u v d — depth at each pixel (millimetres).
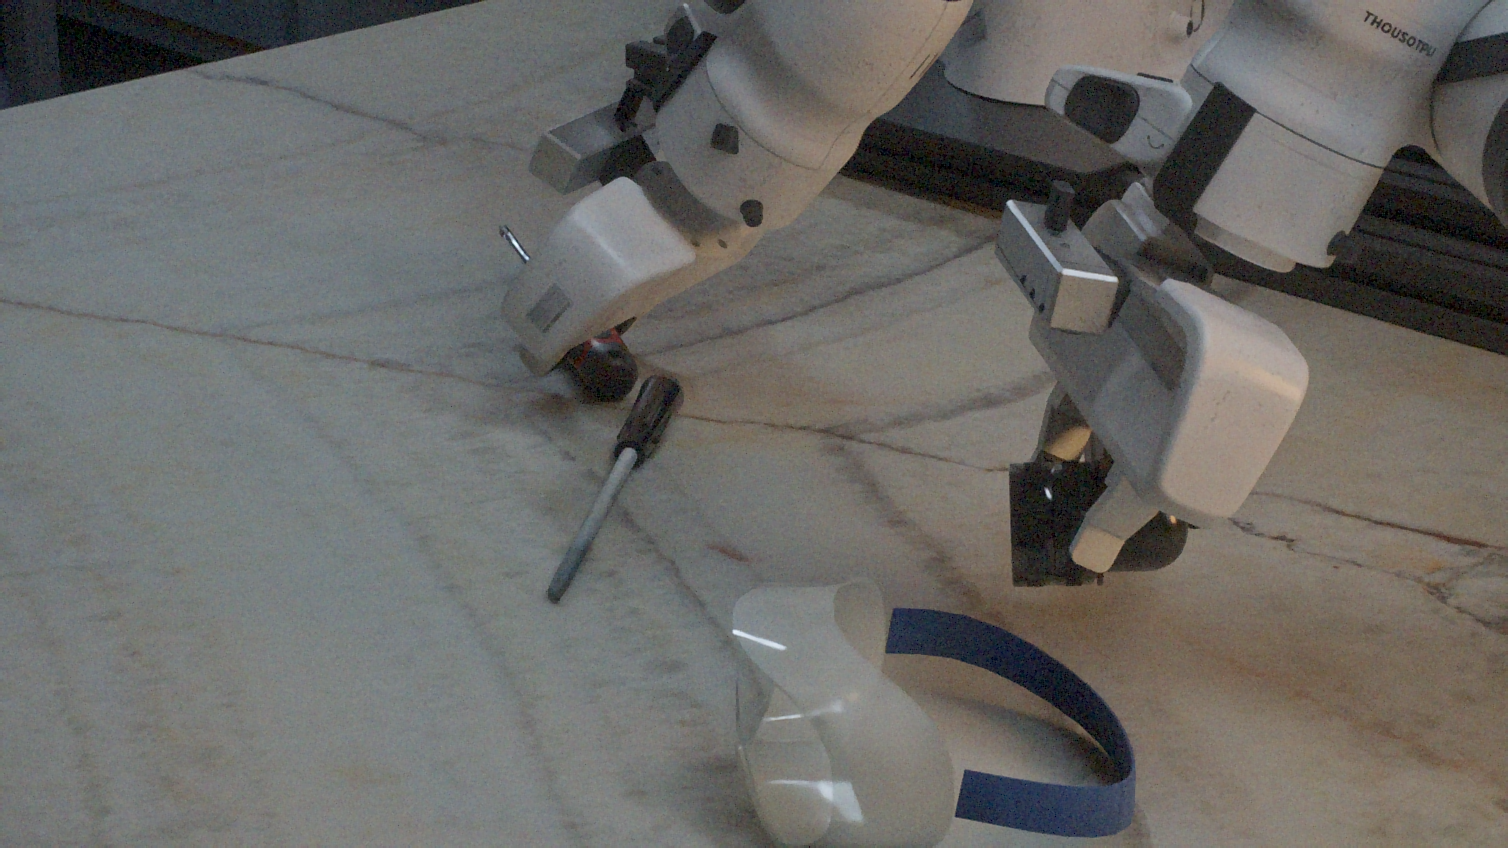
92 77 5468
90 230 2221
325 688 1622
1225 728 1584
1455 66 1502
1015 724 1588
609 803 1519
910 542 1774
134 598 1713
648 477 1852
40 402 1951
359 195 2285
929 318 2073
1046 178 2219
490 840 1489
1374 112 1498
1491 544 1771
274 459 1875
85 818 1508
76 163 2347
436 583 1729
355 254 2178
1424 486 1840
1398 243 2064
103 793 1529
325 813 1511
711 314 2079
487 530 1788
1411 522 1797
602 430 1912
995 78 2307
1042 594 1716
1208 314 1478
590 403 1949
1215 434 1467
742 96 1849
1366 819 1506
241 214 2250
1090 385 1561
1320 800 1521
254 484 1844
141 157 2359
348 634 1675
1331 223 1511
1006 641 1592
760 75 1843
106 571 1743
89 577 1736
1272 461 1871
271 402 1950
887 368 1998
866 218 2242
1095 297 1497
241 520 1800
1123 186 2178
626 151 1936
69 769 1549
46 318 2074
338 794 1527
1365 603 1707
